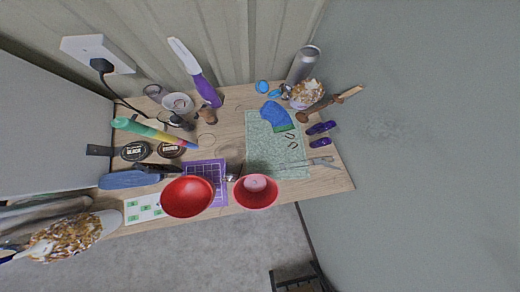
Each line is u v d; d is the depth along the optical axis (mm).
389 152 276
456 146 186
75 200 325
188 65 270
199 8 288
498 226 169
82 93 366
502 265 174
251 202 315
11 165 228
